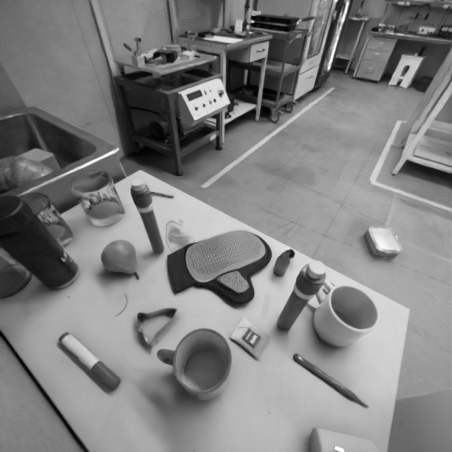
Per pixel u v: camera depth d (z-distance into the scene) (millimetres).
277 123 2872
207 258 505
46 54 1441
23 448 230
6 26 1257
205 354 389
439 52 4020
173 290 474
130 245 481
